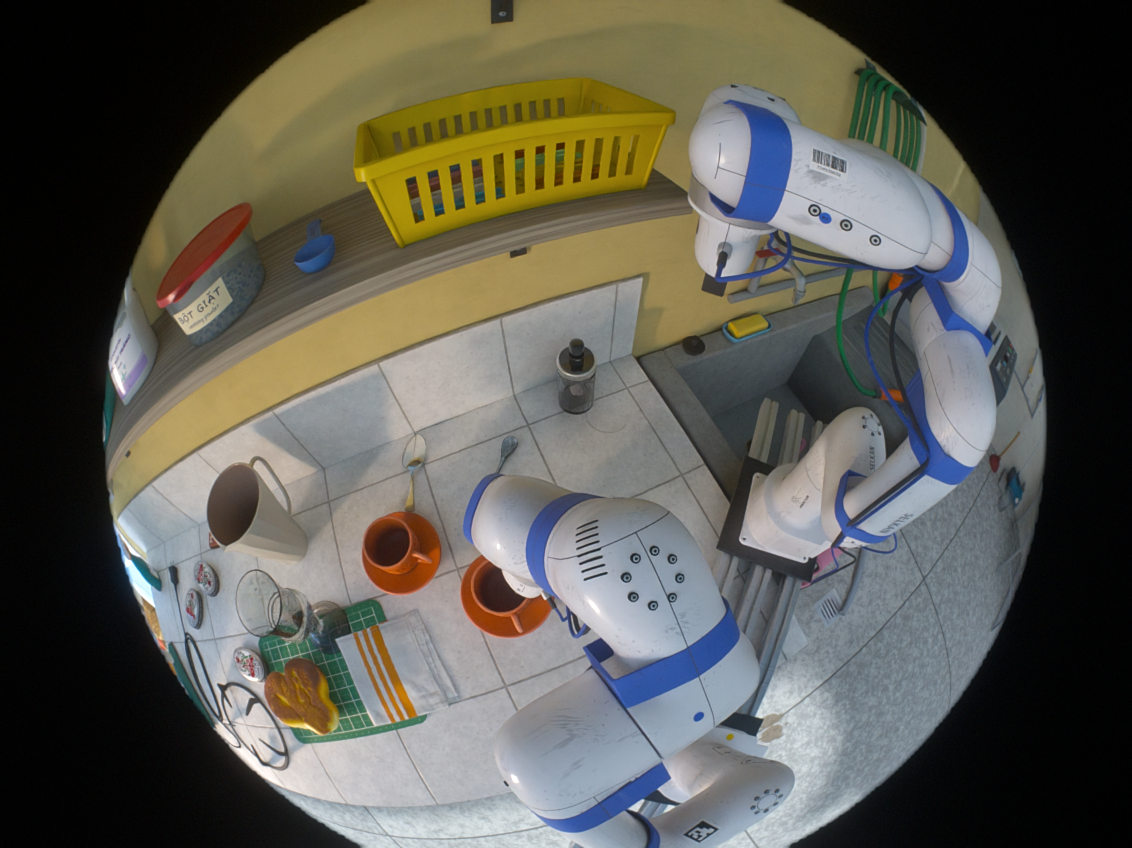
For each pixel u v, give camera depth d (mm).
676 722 181
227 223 236
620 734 177
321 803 743
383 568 554
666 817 226
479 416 782
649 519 212
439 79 312
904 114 426
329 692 495
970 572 1251
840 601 1301
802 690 1129
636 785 179
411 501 685
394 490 700
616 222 346
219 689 403
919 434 232
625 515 213
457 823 858
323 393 582
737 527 631
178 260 224
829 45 317
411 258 297
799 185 181
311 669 482
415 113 321
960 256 169
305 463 679
